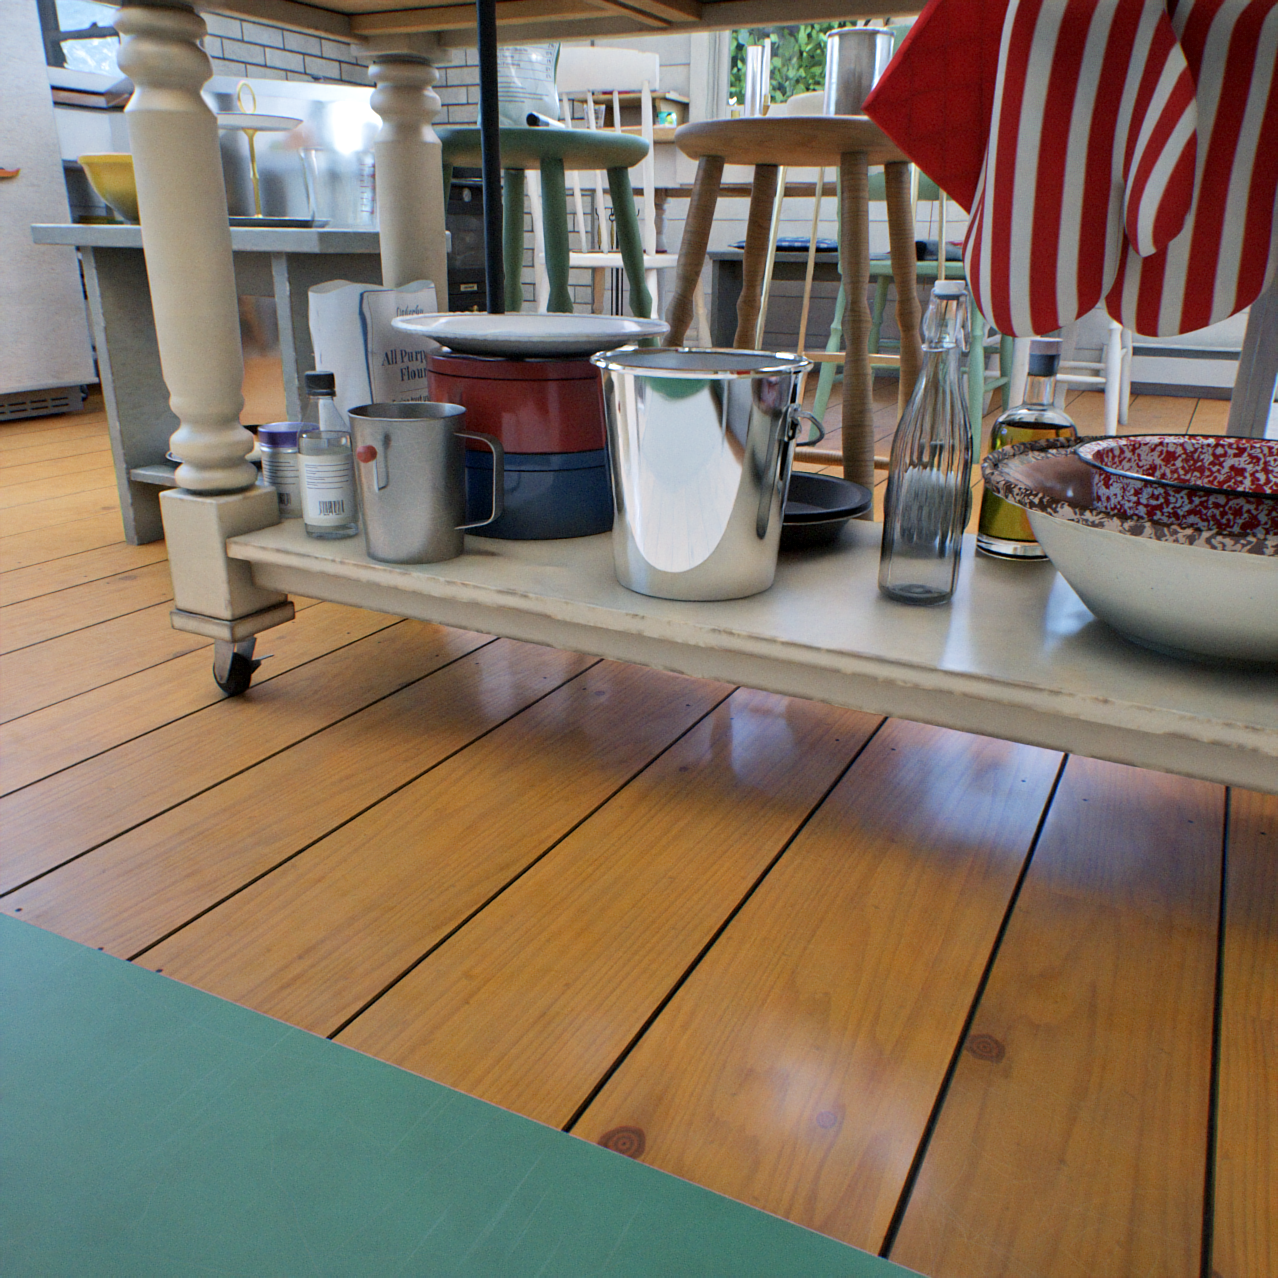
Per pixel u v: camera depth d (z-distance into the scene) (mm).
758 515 941
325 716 1204
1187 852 961
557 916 857
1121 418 3209
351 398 1241
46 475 2353
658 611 933
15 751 1114
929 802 1040
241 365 1126
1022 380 2679
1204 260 627
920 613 938
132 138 1027
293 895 880
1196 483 967
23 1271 295
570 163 1457
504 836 971
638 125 4432
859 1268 298
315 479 1107
